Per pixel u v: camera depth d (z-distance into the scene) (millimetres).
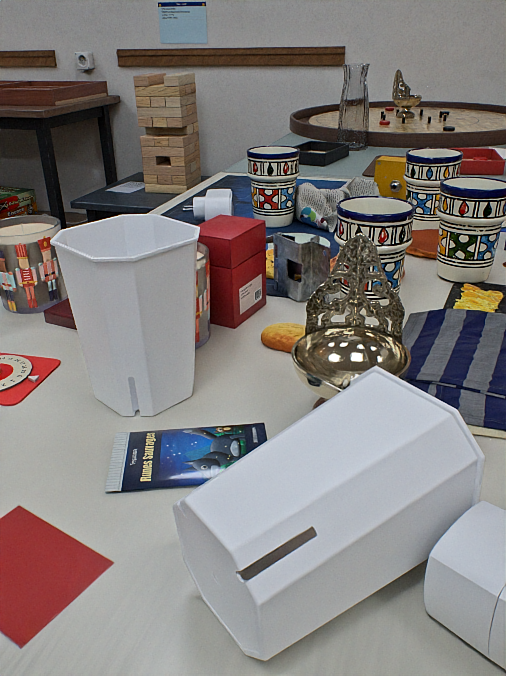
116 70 2591
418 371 535
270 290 727
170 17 2416
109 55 2571
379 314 479
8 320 670
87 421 492
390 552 307
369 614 325
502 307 669
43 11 2579
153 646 311
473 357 545
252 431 468
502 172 1258
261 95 2439
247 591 266
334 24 2238
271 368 563
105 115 2610
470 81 2177
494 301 669
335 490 289
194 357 529
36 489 420
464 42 2129
